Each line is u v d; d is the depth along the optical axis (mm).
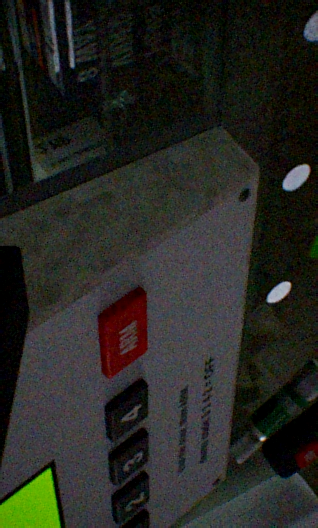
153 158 259
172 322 275
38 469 272
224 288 285
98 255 238
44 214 246
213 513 475
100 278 236
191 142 262
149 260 246
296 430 452
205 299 281
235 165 257
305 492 486
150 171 256
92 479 300
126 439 300
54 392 252
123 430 288
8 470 260
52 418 260
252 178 258
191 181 253
